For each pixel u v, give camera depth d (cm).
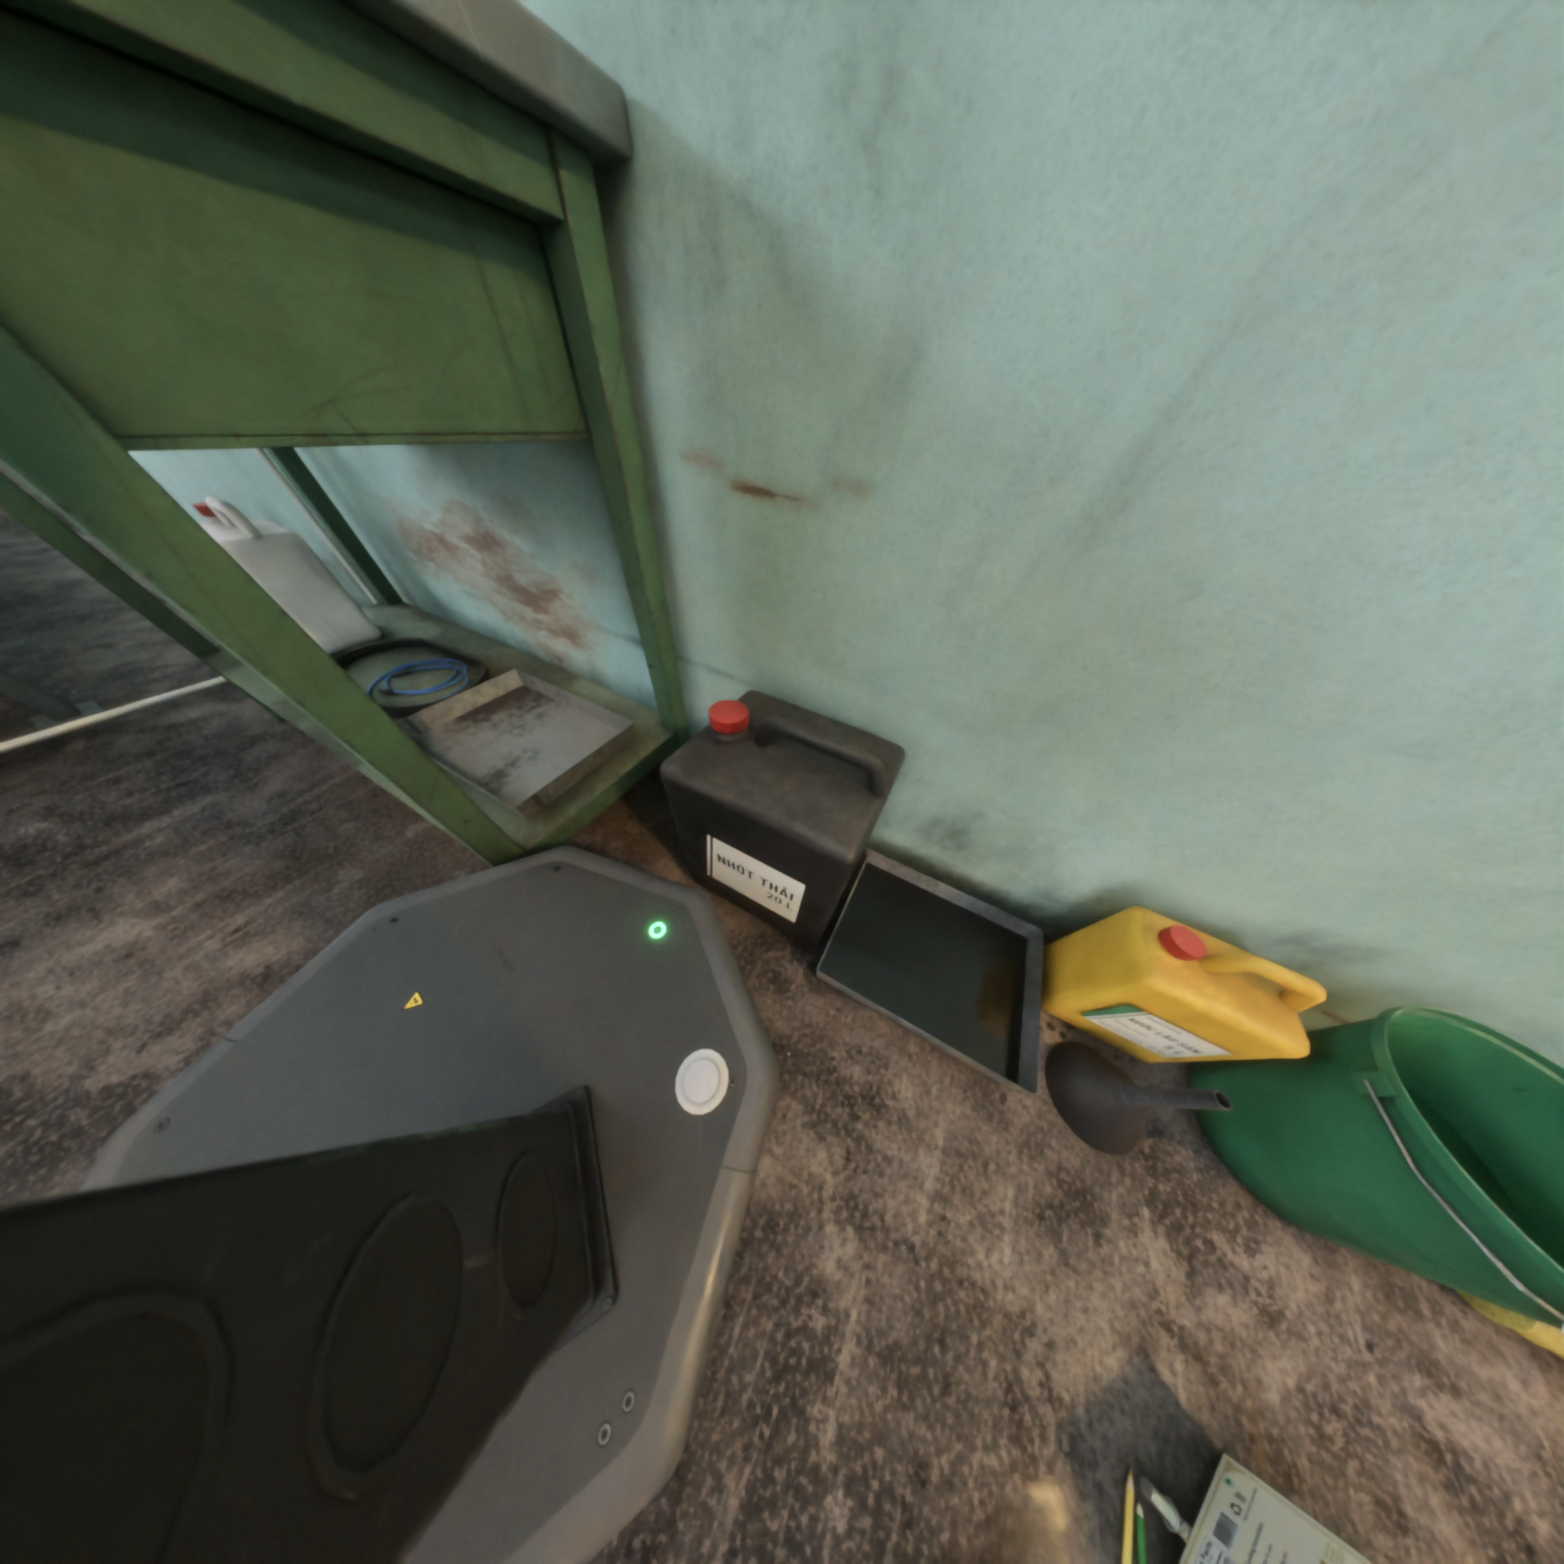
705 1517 29.8
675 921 39.8
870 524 37.9
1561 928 32.7
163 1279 7.8
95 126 15.9
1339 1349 38.4
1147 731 38.4
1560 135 15.2
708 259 30.2
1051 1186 45.5
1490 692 26.0
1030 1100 51.4
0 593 119.4
